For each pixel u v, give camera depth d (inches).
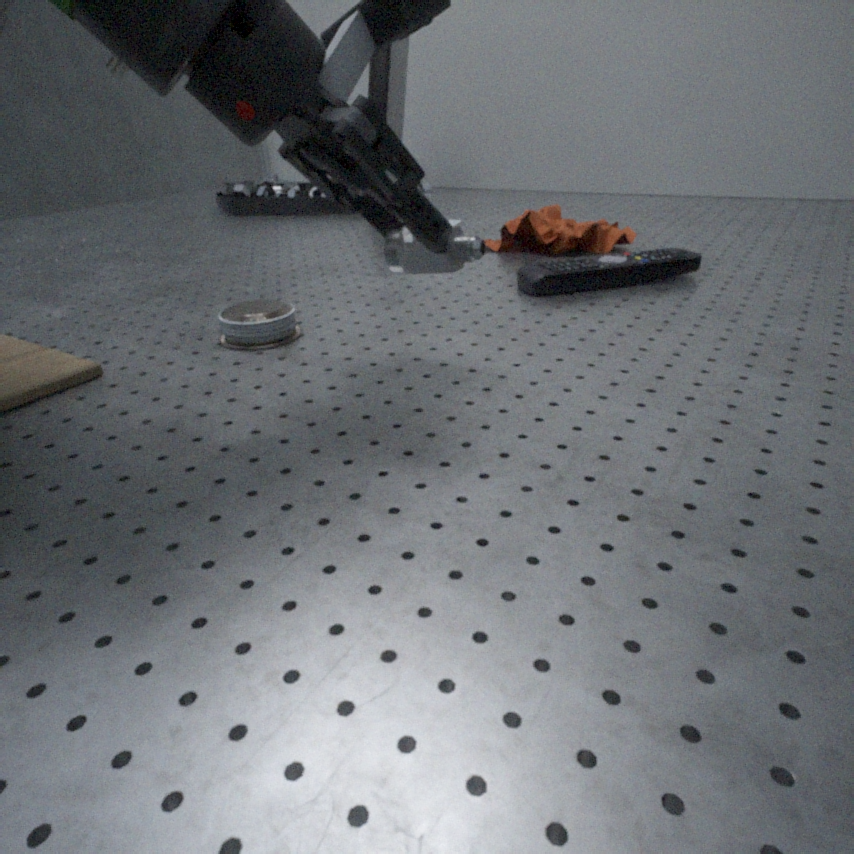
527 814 6.80
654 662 8.52
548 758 7.35
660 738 7.53
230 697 8.27
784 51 38.62
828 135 39.18
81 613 9.78
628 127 44.97
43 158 91.87
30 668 8.86
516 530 11.19
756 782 7.04
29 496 12.83
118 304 25.35
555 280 23.96
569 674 8.38
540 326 21.07
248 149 71.18
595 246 30.05
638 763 7.26
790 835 6.55
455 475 12.91
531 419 15.02
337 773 7.28
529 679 8.33
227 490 12.73
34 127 89.75
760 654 8.59
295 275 28.70
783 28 38.21
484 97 49.66
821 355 17.84
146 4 11.60
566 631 9.05
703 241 31.60
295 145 15.40
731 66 40.31
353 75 14.63
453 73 50.20
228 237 37.66
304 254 32.82
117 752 7.65
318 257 31.92
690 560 10.32
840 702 7.90
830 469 12.60
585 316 21.82
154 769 7.43
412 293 25.31
